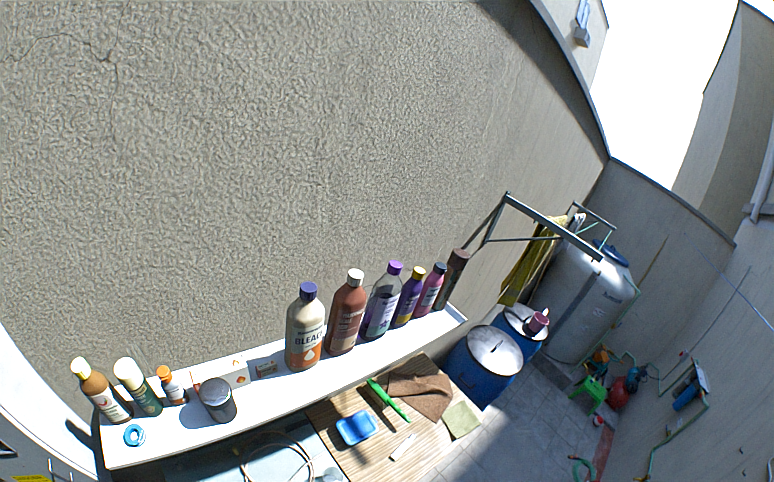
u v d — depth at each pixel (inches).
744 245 43.54
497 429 76.21
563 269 95.26
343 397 44.41
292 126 15.67
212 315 19.85
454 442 41.20
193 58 9.43
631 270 96.95
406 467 35.90
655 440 47.47
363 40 14.43
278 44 11.76
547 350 100.60
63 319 10.28
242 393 20.84
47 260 8.27
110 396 12.02
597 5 186.66
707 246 63.69
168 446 14.22
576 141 51.07
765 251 28.12
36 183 6.15
